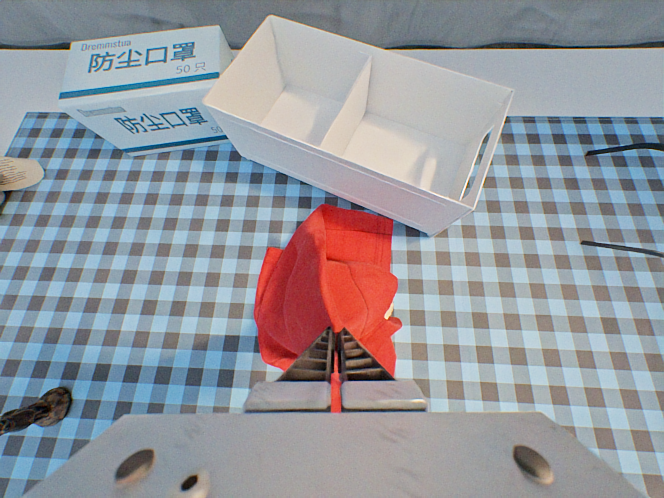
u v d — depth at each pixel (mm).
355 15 320
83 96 234
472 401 224
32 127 333
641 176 285
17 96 351
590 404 221
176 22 344
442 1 305
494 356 235
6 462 221
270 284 242
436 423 55
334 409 223
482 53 350
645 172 287
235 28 341
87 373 240
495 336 240
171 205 292
